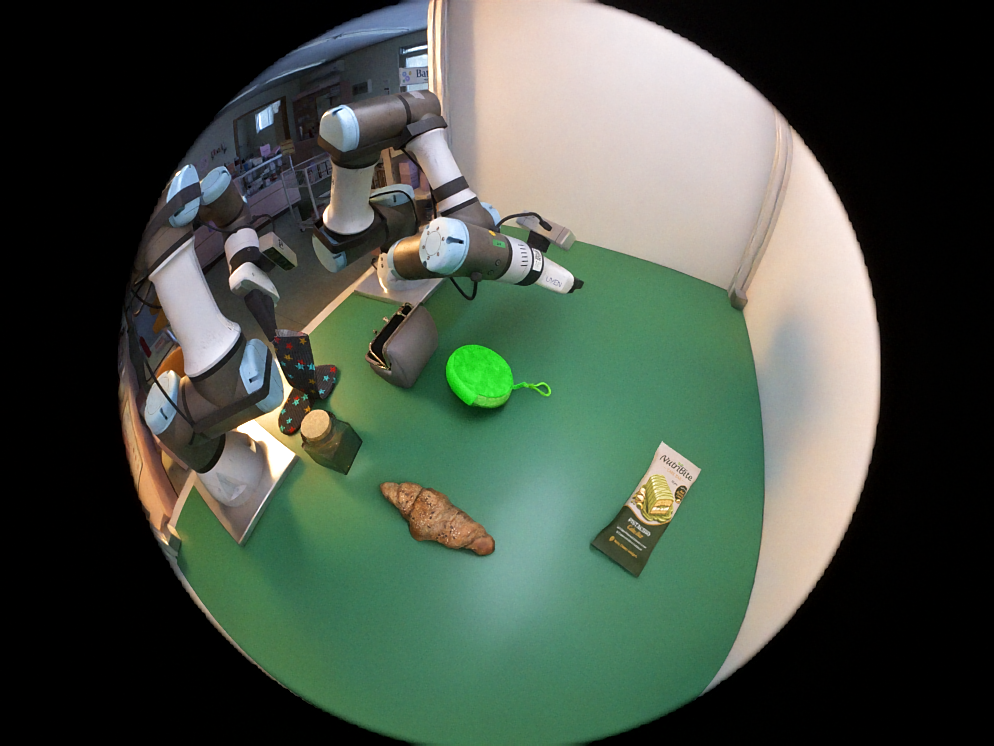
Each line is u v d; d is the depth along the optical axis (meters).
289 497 0.384
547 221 0.412
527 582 0.331
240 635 0.210
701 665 0.217
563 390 0.513
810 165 0.255
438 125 0.364
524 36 0.440
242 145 4.683
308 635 0.257
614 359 0.556
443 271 0.335
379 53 2.881
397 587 0.321
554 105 0.576
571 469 0.427
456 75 0.577
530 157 0.706
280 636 0.243
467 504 0.396
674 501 0.364
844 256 0.227
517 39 0.452
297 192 3.522
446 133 0.700
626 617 0.293
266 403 0.298
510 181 0.780
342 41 1.859
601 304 0.655
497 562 0.348
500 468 0.429
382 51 2.845
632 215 0.714
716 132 0.452
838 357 0.260
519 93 0.578
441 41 0.471
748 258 0.600
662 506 0.361
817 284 0.331
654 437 0.455
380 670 0.244
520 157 0.716
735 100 0.348
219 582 0.266
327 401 0.495
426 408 0.490
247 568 0.300
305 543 0.344
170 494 0.921
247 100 2.519
